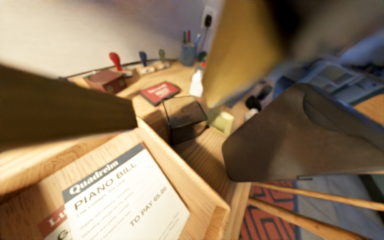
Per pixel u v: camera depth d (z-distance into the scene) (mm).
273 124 109
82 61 269
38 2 181
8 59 191
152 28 351
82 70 279
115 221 118
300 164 83
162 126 230
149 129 171
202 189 155
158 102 259
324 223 195
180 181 162
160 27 370
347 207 931
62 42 226
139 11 296
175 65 465
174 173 168
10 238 98
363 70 2497
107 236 110
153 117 240
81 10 220
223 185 179
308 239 705
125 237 112
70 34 228
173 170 170
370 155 54
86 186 131
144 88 303
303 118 84
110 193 133
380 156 51
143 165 162
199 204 149
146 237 116
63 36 222
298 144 86
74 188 127
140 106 253
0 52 182
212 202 154
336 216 855
